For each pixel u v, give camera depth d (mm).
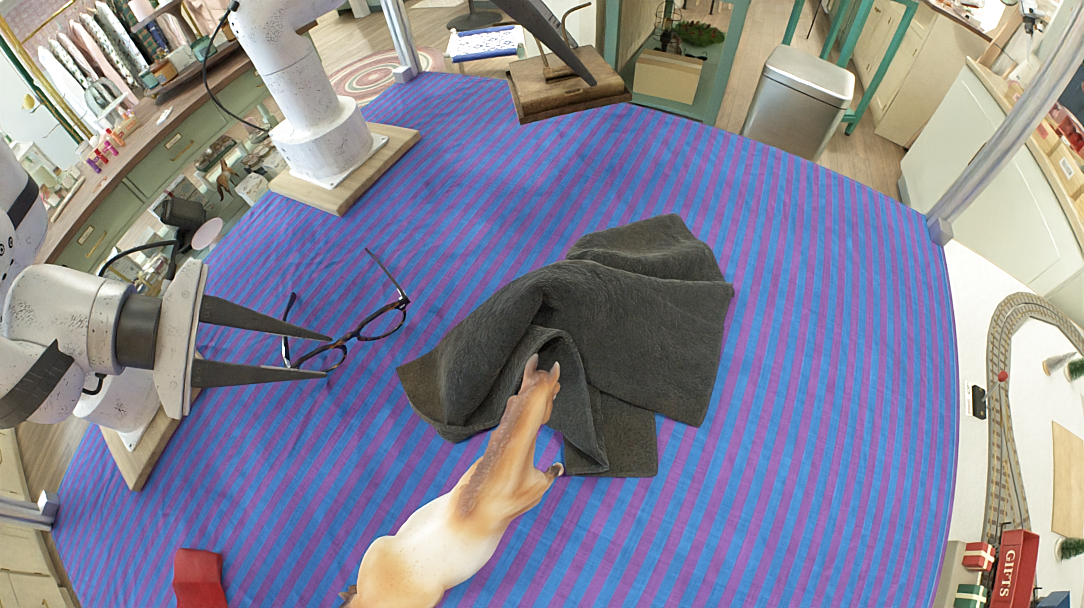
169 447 329
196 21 1789
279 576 264
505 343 303
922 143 1208
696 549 259
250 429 336
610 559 263
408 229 449
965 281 522
